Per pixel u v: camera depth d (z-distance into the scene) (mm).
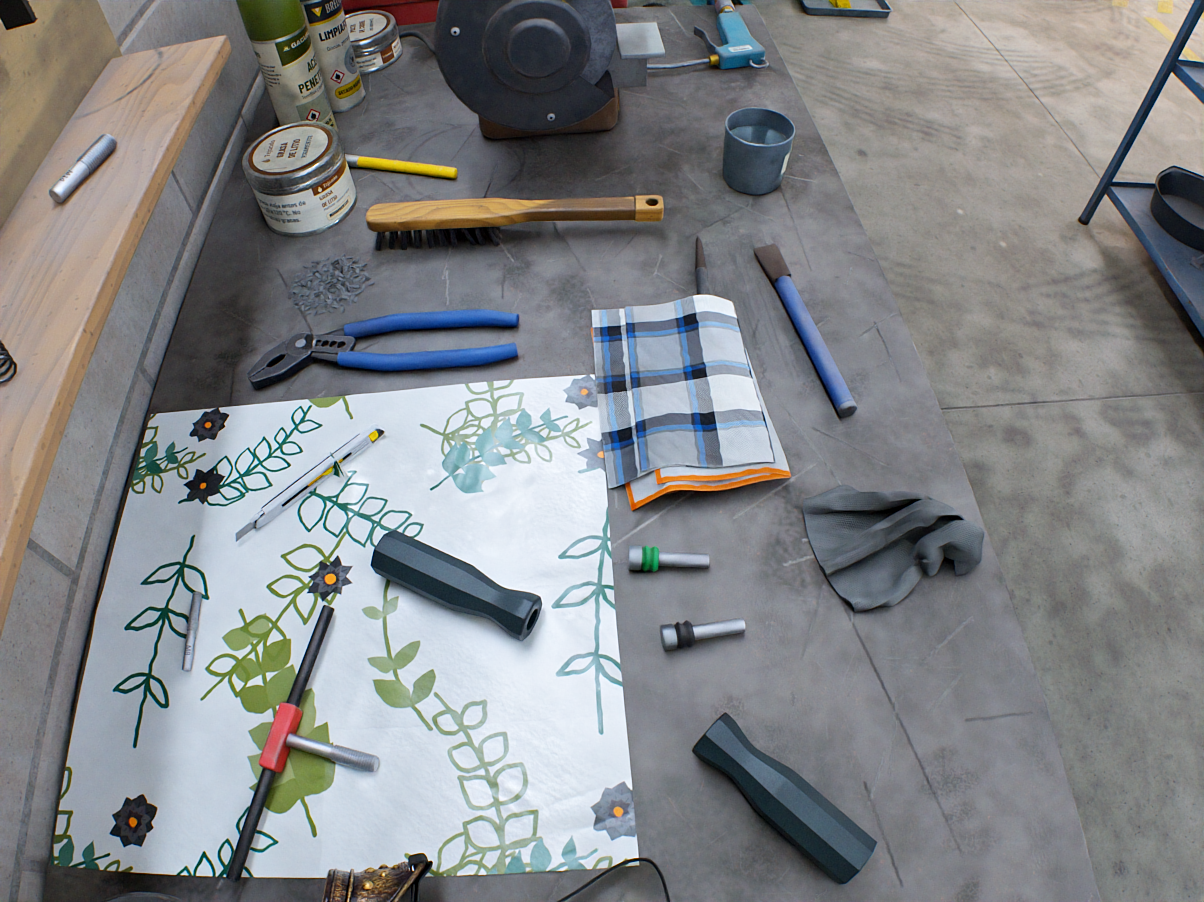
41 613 460
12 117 413
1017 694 473
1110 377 1734
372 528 552
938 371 1747
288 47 708
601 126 812
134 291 611
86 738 462
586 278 693
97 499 547
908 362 632
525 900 415
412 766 458
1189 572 1437
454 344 652
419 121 848
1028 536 1500
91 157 426
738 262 702
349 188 745
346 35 807
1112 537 1491
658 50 647
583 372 631
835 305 670
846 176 2165
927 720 467
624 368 629
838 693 479
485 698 482
